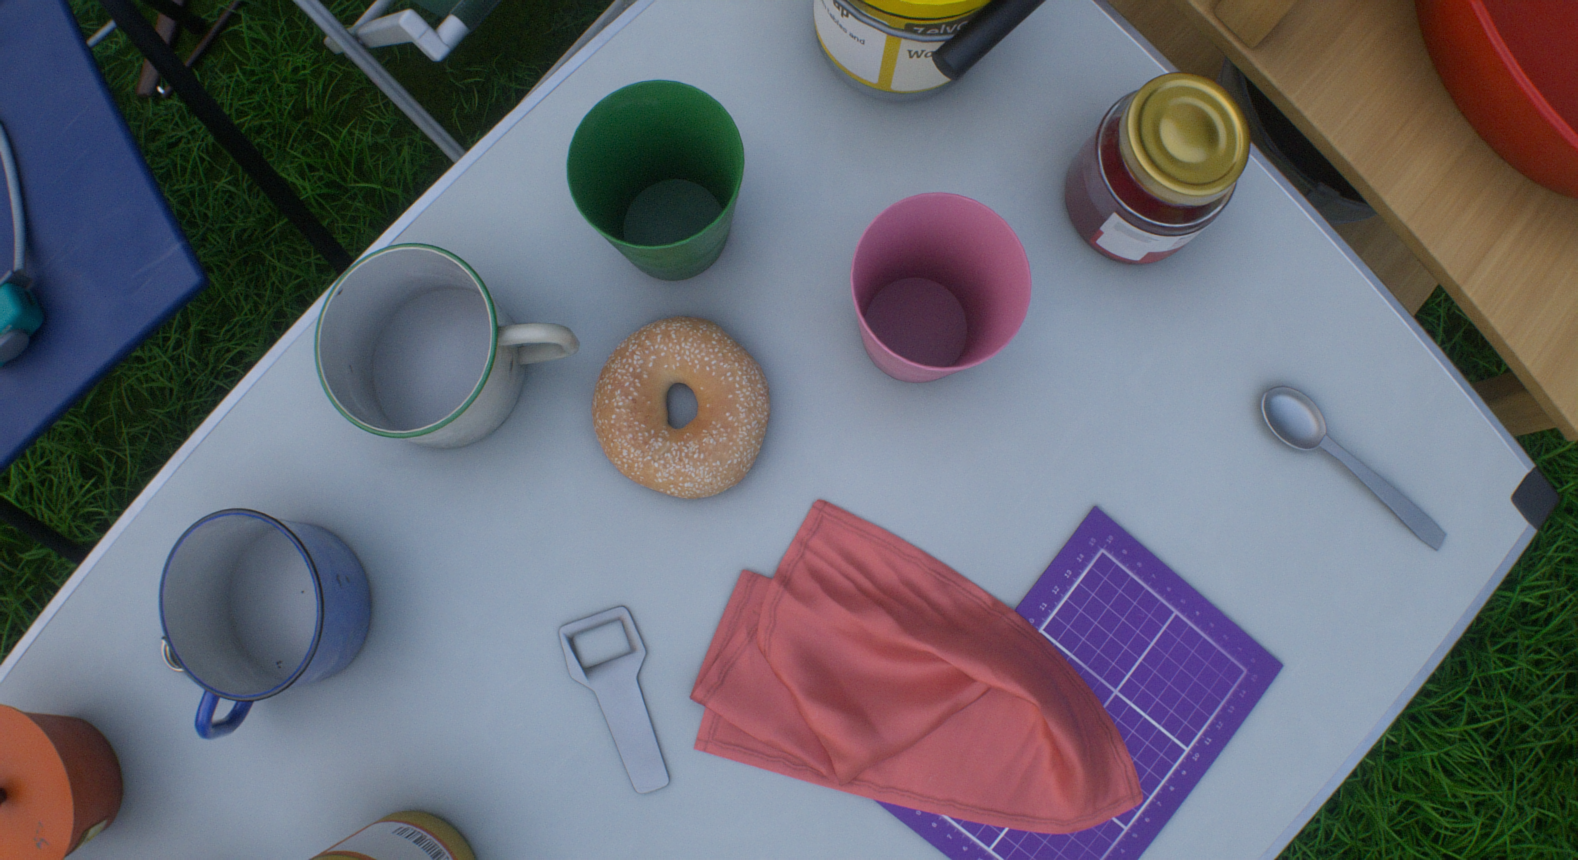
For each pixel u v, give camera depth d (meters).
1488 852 1.140
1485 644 1.171
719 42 0.637
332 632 0.538
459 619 0.599
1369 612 0.611
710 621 0.602
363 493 0.604
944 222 0.549
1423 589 0.614
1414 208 0.660
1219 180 0.525
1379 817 1.120
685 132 0.569
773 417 0.615
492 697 0.595
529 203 0.624
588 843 0.588
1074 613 0.605
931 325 0.619
